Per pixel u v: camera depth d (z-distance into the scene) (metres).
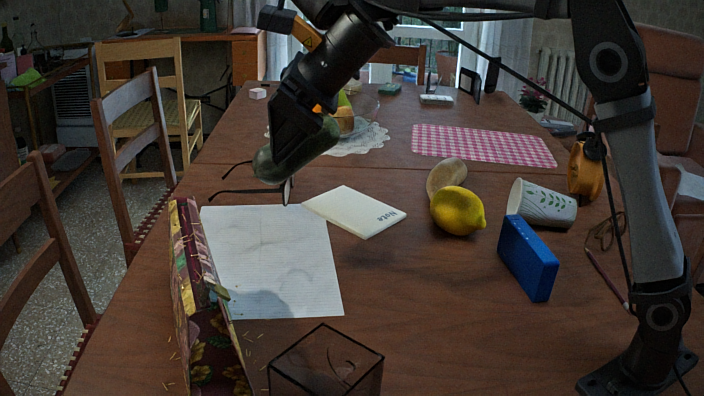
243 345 0.558
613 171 1.366
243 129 1.204
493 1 0.451
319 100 0.586
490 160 1.083
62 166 2.414
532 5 0.428
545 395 0.491
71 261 0.924
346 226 0.795
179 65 2.017
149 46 1.943
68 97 2.656
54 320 1.606
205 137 3.021
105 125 1.160
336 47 0.574
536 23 2.866
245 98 1.443
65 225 2.205
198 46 2.920
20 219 1.852
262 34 2.641
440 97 1.474
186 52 2.935
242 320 0.597
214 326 0.427
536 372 0.524
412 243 0.771
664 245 0.422
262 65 2.716
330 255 0.734
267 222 0.812
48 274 1.848
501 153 1.124
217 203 0.863
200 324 0.418
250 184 0.935
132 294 0.625
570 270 0.709
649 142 0.406
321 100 0.585
